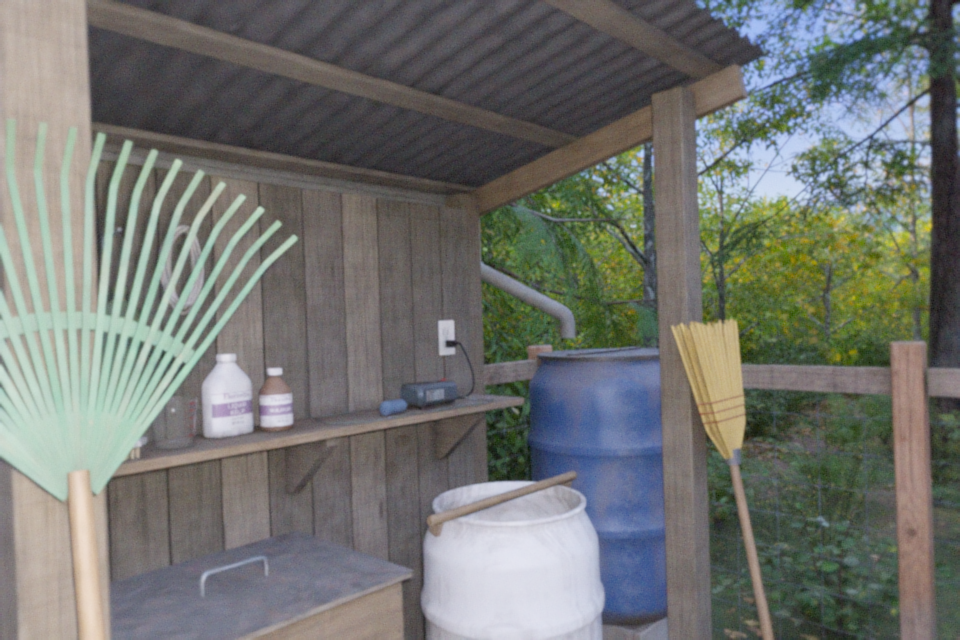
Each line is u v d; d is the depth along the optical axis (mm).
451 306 2315
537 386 2387
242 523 1756
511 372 3067
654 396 2230
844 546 2910
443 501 1899
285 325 1856
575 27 1561
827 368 2370
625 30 1539
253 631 1124
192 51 1333
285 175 2026
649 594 2221
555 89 1829
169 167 1873
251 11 1288
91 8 1161
